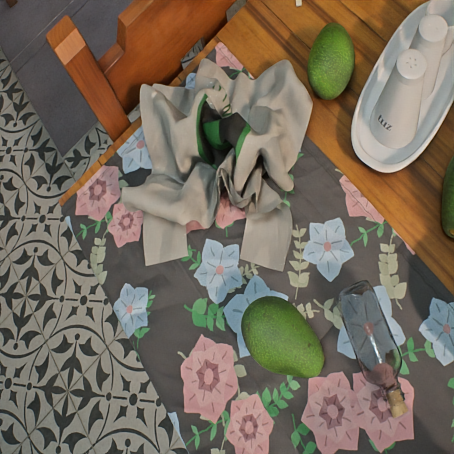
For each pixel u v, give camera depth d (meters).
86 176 0.528
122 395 1.207
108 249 0.487
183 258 0.465
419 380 0.381
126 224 0.494
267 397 0.402
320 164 0.468
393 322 0.401
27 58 1.599
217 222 0.470
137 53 0.505
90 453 1.173
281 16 0.546
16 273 1.408
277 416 0.395
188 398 0.416
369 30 0.512
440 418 0.368
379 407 0.381
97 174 0.525
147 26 0.493
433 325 0.393
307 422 0.389
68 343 1.291
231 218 0.469
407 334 0.395
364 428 0.378
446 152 0.444
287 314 0.371
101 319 1.294
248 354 0.418
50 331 1.316
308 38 0.527
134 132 0.534
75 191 0.524
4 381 1.293
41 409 1.242
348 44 0.449
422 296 0.403
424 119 0.456
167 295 0.456
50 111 1.490
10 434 1.236
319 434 0.384
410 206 0.434
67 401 1.234
